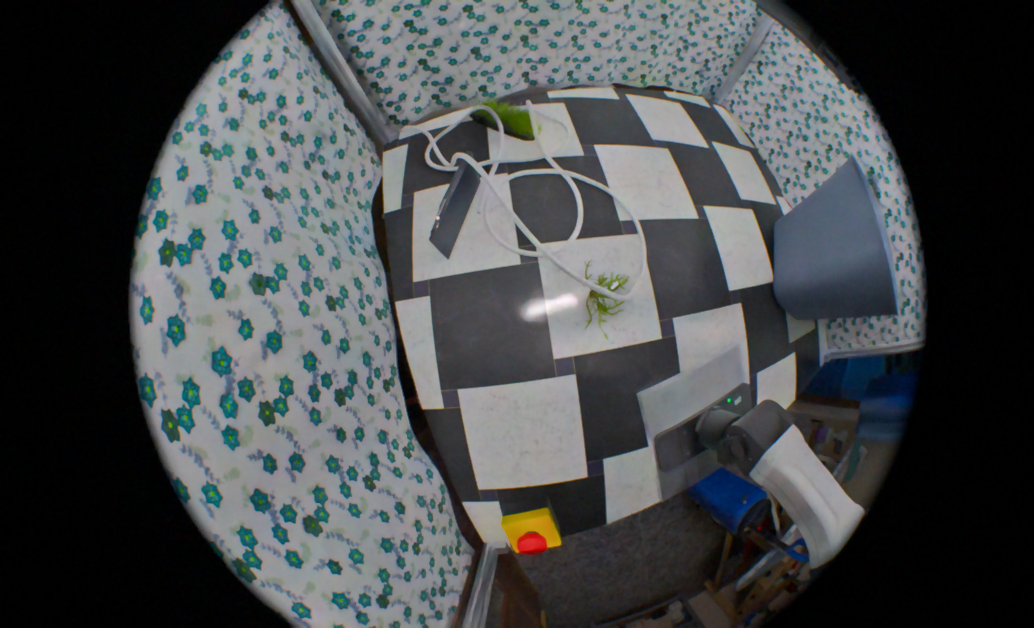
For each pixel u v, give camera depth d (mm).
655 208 368
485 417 325
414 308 349
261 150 109
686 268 352
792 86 153
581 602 879
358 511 141
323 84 184
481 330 343
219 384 61
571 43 296
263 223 122
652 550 965
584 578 943
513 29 253
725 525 490
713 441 243
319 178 224
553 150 379
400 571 122
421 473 274
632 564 949
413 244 364
